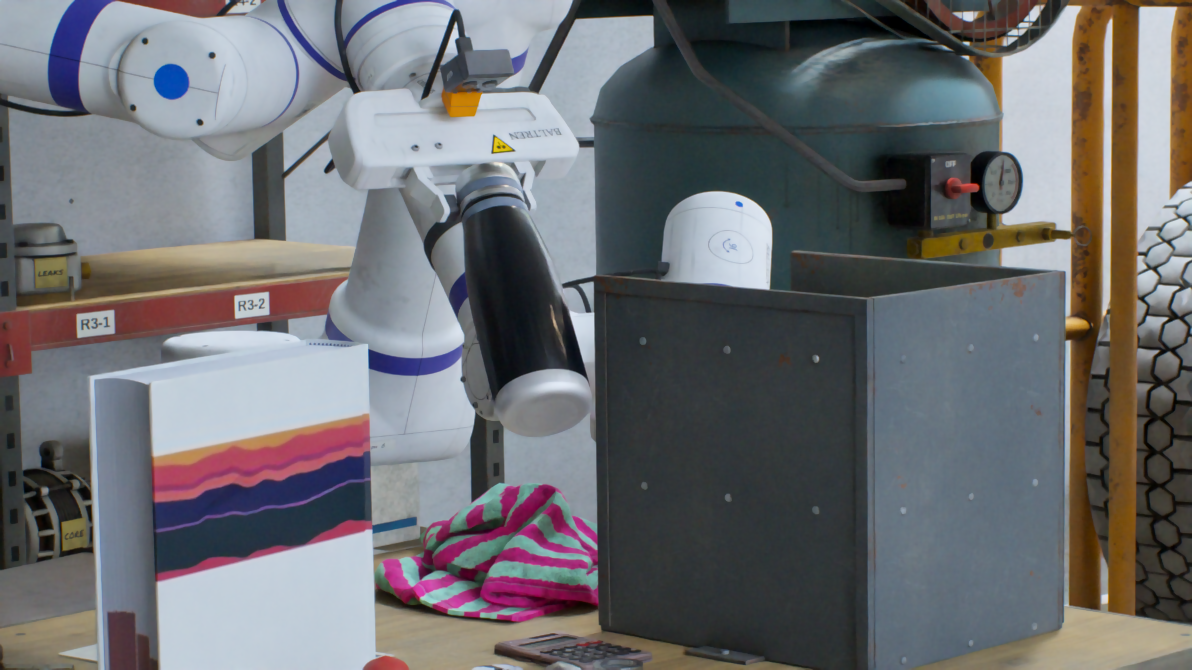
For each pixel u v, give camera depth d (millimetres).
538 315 2594
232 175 5100
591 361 3172
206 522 2263
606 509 2682
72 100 2737
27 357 4220
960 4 5232
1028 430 2633
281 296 4514
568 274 5634
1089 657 2587
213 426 2262
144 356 5010
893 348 2505
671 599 2648
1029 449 2636
